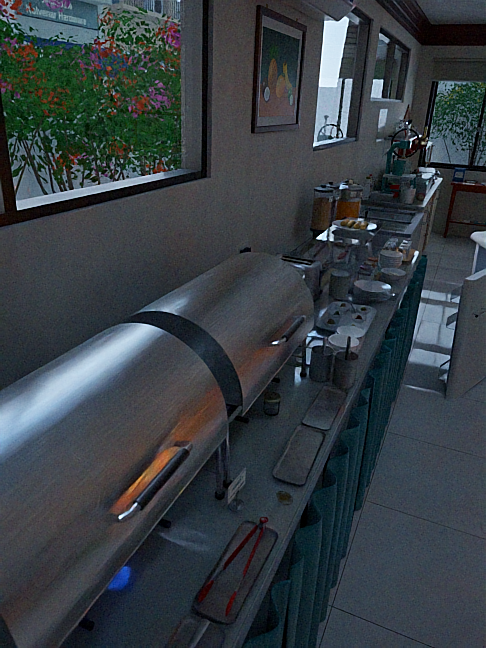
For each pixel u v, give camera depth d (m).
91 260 1.455
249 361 1.286
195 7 1.770
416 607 1.877
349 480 1.699
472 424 2.977
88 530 0.767
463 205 7.184
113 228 1.518
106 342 1.082
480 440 2.837
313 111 3.050
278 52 2.371
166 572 1.094
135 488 0.867
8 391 0.910
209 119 1.939
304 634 1.406
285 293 1.585
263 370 1.355
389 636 1.771
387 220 4.150
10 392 0.902
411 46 5.921
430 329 4.220
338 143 3.822
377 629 1.792
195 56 1.831
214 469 1.276
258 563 1.116
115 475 0.838
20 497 0.714
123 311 1.651
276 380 1.701
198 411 1.062
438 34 6.571
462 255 6.373
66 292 1.386
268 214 2.696
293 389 1.807
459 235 7.345
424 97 6.907
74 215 1.355
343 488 1.546
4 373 1.241
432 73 6.754
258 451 1.482
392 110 5.597
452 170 7.084
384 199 4.671
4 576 0.649
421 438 2.832
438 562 2.066
